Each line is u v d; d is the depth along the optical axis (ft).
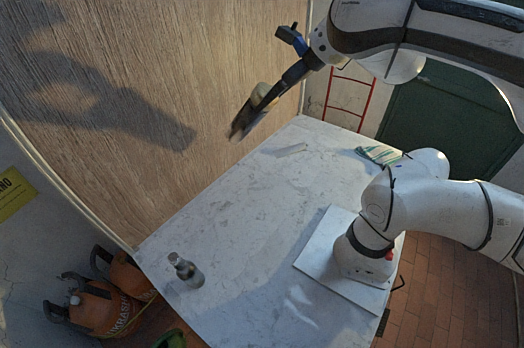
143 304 3.565
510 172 3.346
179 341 2.802
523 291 2.653
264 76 2.585
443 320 2.841
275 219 2.246
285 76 1.149
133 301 3.210
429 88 3.936
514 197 0.532
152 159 1.758
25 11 0.568
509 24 0.236
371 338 1.279
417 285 3.513
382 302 1.454
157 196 1.994
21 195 1.670
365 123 5.658
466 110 3.572
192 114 1.919
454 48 0.357
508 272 3.124
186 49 1.516
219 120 2.281
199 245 2.030
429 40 0.398
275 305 1.575
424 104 4.241
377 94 4.899
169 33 1.324
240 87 2.308
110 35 1.005
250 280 1.754
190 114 1.899
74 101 1.017
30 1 0.562
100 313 2.340
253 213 2.318
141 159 1.658
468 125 3.709
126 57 1.166
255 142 3.176
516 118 0.368
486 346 2.180
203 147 2.265
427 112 4.298
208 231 2.156
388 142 5.561
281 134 3.514
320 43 0.948
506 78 0.294
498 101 2.889
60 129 1.010
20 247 1.770
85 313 2.234
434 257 3.913
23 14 0.568
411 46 0.454
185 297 1.630
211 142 2.339
